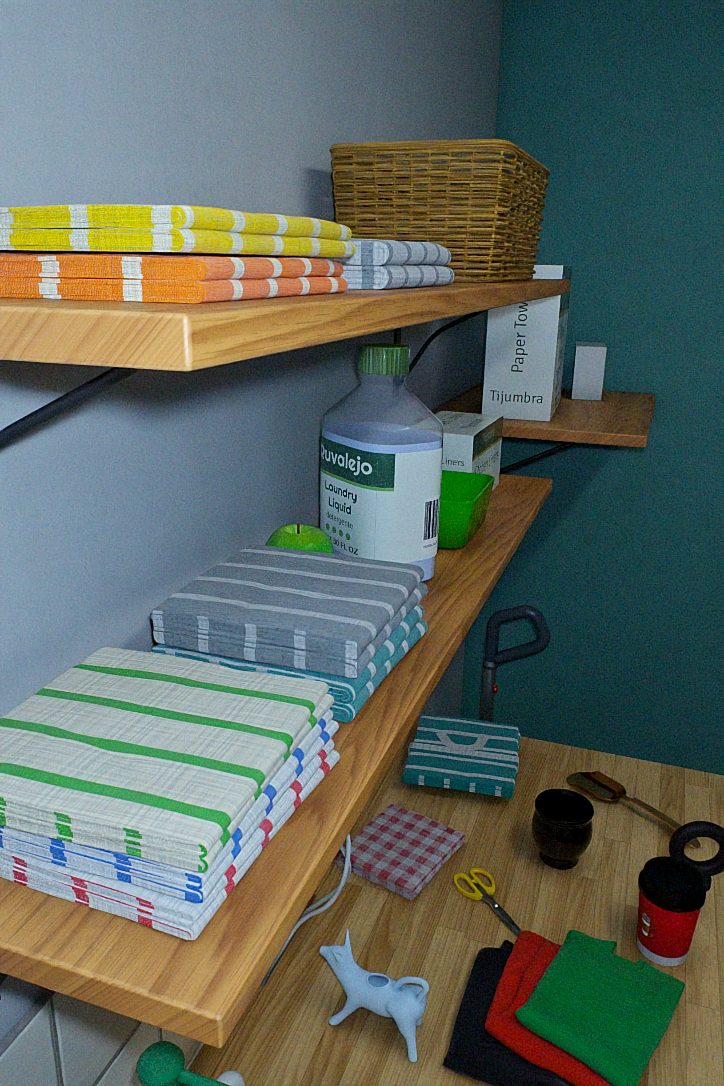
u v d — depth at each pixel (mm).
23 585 643
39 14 588
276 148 943
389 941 1184
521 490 1429
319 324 433
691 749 2222
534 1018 1016
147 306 356
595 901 1265
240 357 358
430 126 1471
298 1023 1054
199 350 326
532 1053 989
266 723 568
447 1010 1076
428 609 929
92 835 474
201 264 379
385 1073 991
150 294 390
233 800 487
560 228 1961
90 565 717
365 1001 1027
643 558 2118
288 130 965
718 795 1526
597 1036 1001
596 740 2306
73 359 338
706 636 2122
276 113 933
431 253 722
